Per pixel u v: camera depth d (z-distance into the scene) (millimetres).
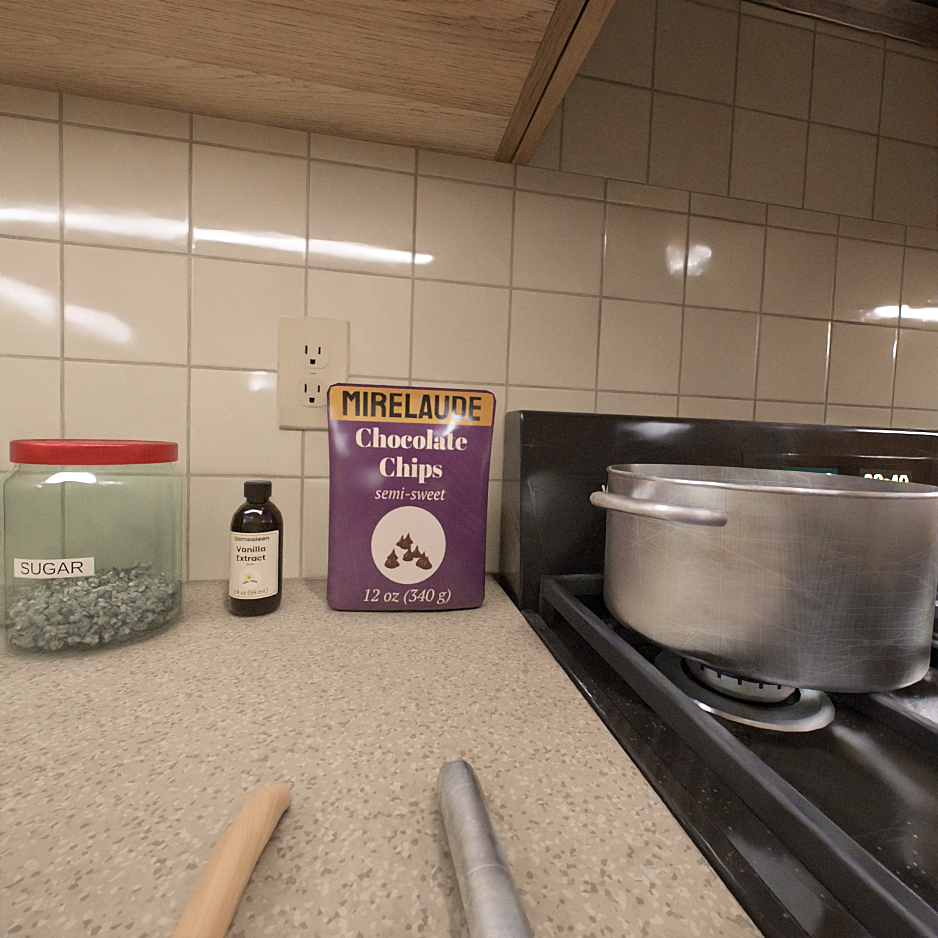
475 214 492
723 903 157
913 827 214
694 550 266
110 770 206
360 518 386
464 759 221
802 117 563
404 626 370
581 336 523
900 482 319
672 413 550
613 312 529
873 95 582
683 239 541
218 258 446
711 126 540
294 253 459
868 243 592
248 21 333
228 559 462
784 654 244
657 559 285
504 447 500
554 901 155
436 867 166
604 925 148
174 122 432
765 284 566
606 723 264
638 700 310
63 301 423
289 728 239
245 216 449
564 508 445
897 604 239
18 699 256
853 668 238
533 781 209
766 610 246
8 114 407
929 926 126
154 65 378
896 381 613
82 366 428
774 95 554
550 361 517
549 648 355
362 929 144
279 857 168
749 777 185
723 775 198
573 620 356
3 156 408
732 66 542
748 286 561
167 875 159
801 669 242
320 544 479
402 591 392
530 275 507
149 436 442
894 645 240
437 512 392
